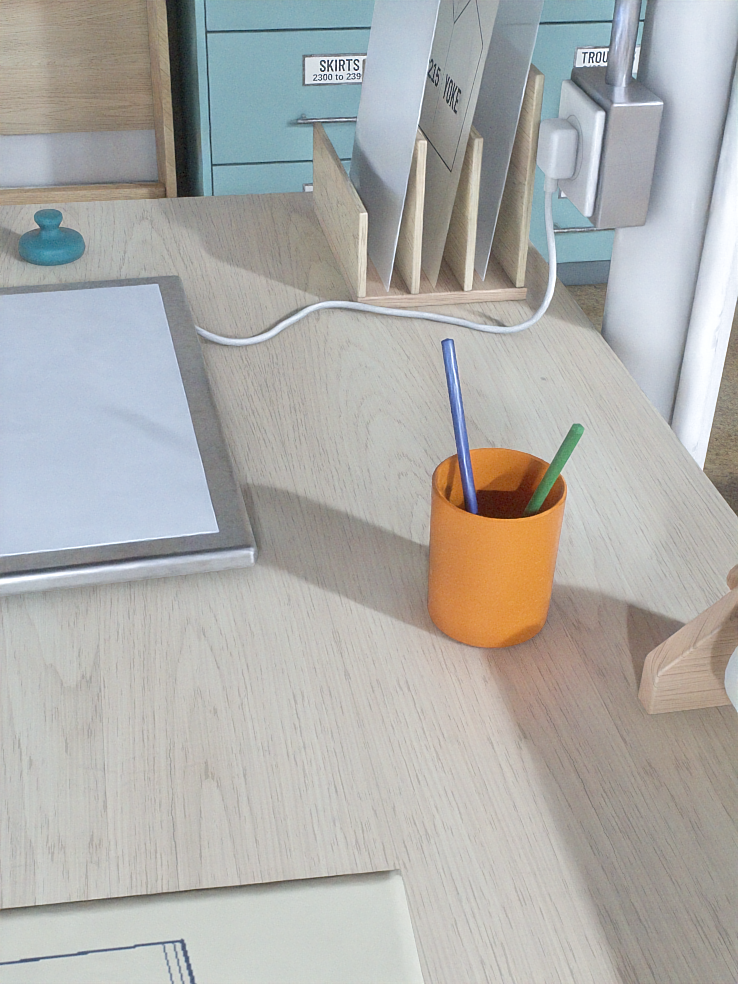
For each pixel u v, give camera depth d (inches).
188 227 51.39
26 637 30.87
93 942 23.91
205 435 36.99
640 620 31.99
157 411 37.94
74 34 131.36
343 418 39.59
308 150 117.90
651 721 29.08
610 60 39.93
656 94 40.04
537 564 29.75
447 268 47.69
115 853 25.62
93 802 26.69
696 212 41.14
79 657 30.33
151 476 35.11
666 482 37.13
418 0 42.95
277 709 29.07
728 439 108.13
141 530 33.06
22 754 27.75
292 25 111.65
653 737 28.66
